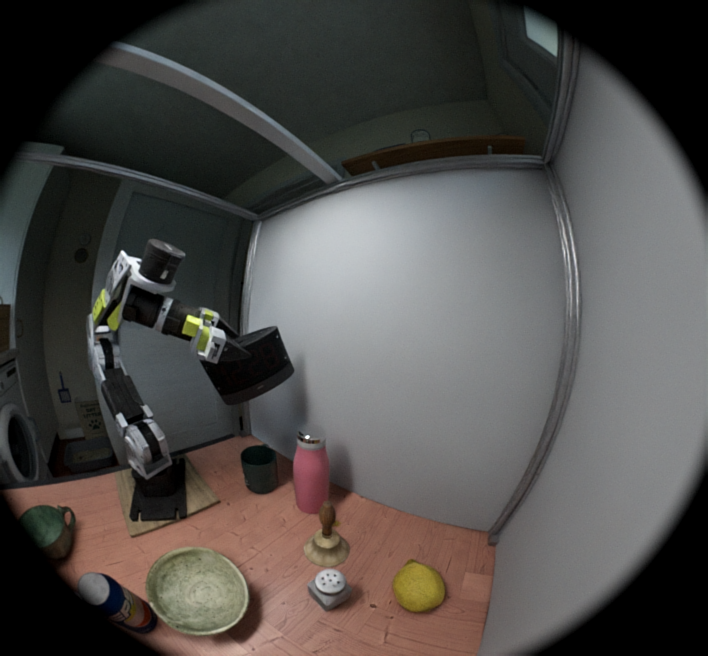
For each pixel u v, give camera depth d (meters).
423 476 0.317
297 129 0.845
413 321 0.335
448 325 0.305
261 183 1.228
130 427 0.221
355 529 0.285
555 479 0.145
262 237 0.559
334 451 0.424
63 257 0.525
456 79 0.368
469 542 0.217
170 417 1.023
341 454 0.414
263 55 0.276
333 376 0.421
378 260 0.366
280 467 0.466
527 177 0.207
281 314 0.503
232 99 0.138
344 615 0.096
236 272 1.437
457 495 0.278
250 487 0.348
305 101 0.621
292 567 0.181
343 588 0.116
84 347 0.788
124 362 0.774
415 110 0.628
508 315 0.255
